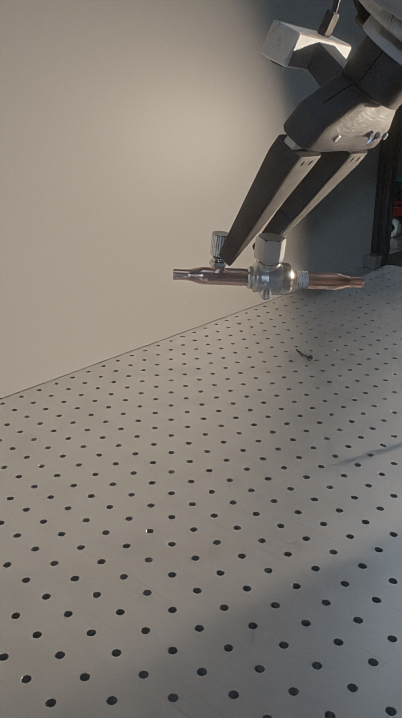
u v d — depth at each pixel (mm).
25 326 750
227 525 522
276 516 533
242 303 1057
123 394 759
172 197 876
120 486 577
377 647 401
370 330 966
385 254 1345
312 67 474
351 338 934
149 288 887
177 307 940
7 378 750
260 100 963
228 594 448
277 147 456
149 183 839
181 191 886
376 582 457
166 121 833
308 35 452
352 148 494
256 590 451
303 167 469
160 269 894
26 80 672
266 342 920
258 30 920
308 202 550
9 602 441
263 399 744
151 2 766
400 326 983
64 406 730
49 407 728
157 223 868
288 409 719
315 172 537
